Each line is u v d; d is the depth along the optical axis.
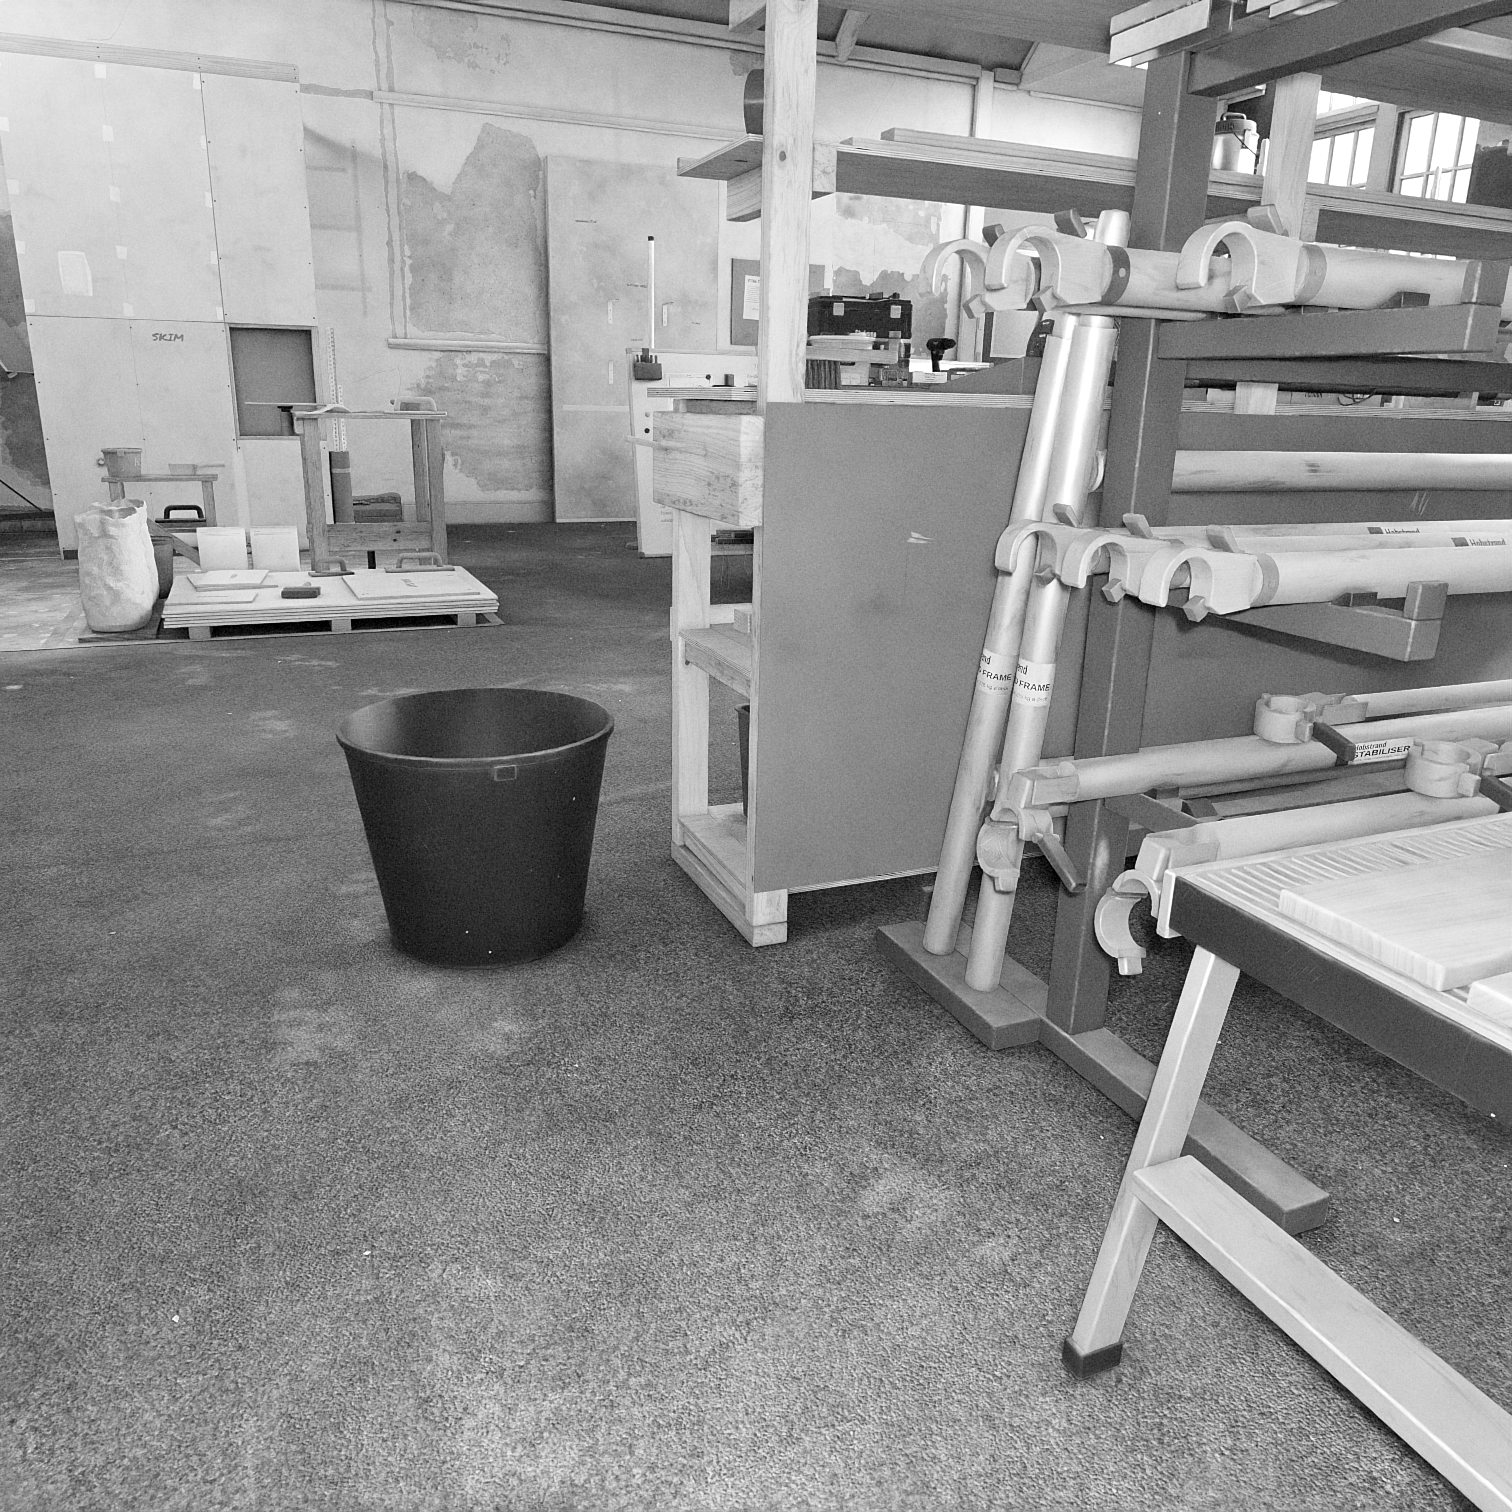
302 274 6.153
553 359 7.986
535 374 8.039
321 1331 1.127
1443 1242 1.284
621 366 8.178
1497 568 1.228
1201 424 1.999
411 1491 0.964
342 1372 1.080
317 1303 1.162
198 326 6.035
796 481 1.738
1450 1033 0.764
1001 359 9.451
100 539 4.087
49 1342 1.103
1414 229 2.209
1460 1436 0.769
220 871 2.197
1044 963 1.913
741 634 2.117
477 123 7.459
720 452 1.763
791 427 1.711
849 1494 0.971
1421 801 1.302
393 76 7.202
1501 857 0.997
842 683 1.867
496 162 7.567
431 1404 1.048
